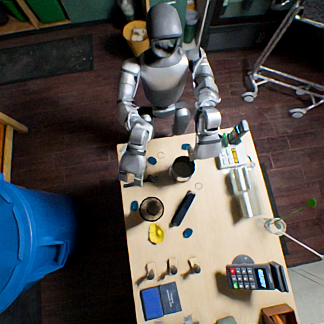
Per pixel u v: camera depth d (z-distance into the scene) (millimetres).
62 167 1761
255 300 677
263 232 741
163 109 1051
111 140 1825
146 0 1396
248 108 1900
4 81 2024
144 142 588
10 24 2104
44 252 916
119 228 1614
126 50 2110
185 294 686
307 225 1596
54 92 1977
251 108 1901
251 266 615
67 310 1445
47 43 2155
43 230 923
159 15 528
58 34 2195
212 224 753
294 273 1330
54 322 1422
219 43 1938
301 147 1786
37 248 857
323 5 1086
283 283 560
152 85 776
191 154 617
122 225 1620
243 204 717
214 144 554
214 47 1991
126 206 775
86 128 1861
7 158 1566
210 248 729
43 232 920
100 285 1495
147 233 747
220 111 1894
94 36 2174
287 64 2045
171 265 700
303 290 1091
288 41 2023
